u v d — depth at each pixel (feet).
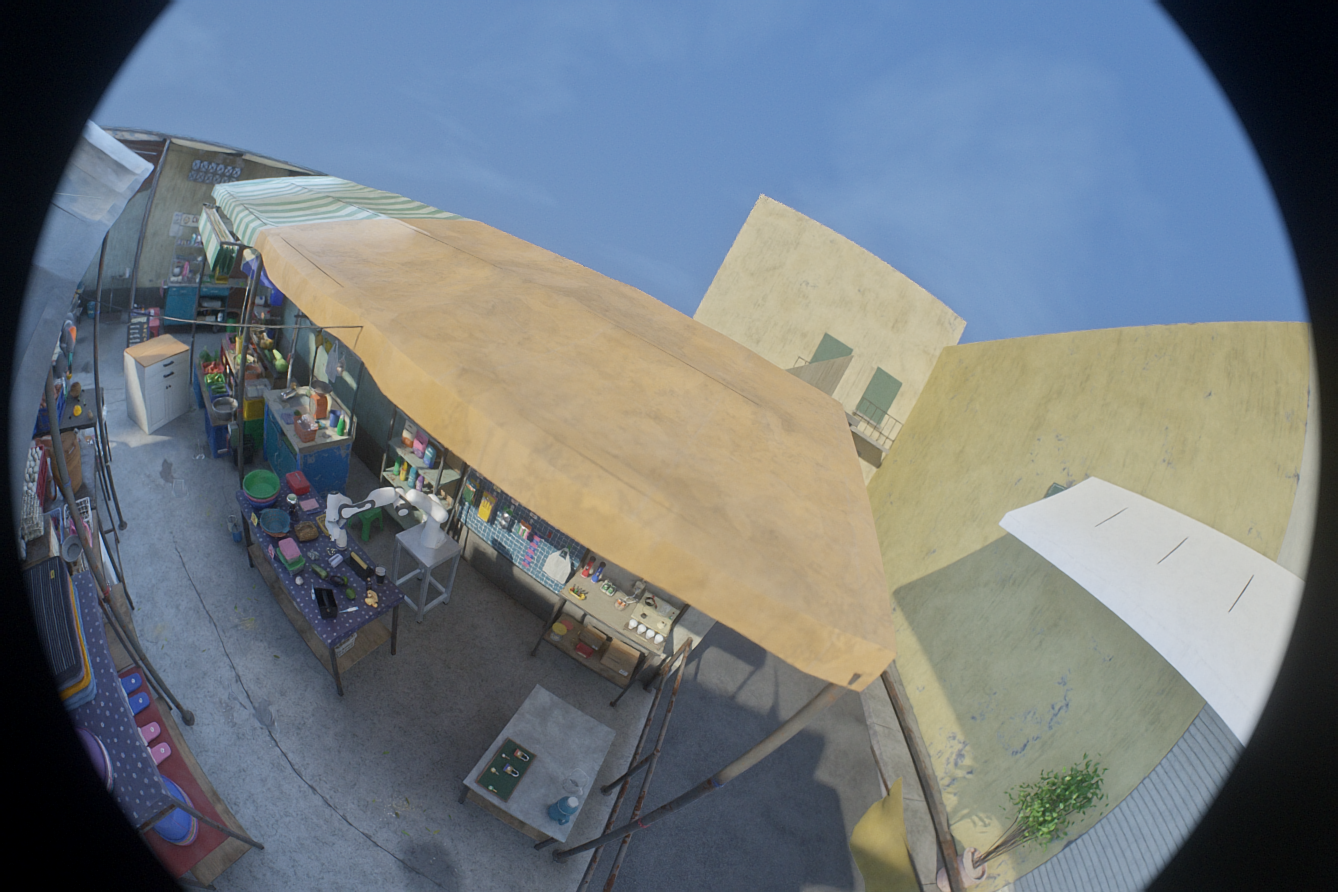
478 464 2.827
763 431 5.043
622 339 5.501
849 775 8.973
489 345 3.888
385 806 3.479
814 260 32.705
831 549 3.319
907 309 31.260
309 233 4.412
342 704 4.785
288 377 8.443
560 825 4.090
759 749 2.678
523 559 10.314
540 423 2.913
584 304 6.117
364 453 11.745
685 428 4.412
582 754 5.742
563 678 9.139
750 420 5.144
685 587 2.562
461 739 5.935
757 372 7.554
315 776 2.983
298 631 4.894
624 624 8.632
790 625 2.437
